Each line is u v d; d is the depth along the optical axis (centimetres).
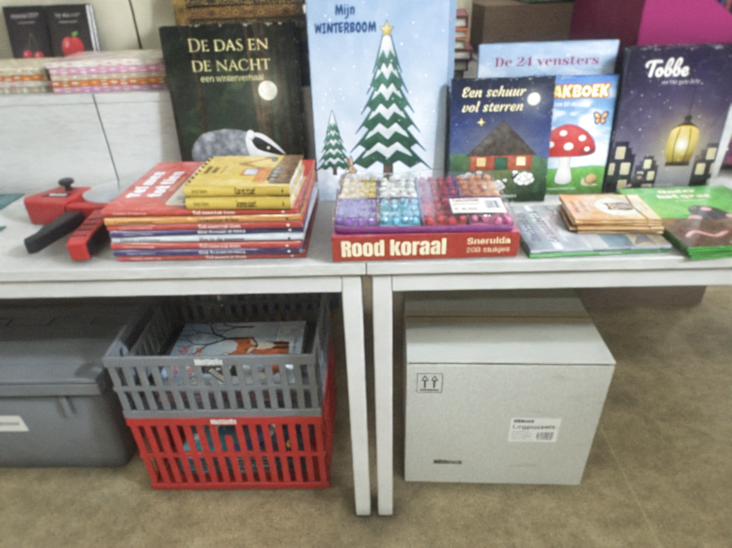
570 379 95.8
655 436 122.5
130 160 98.1
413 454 109.1
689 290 167.0
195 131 92.4
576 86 85.7
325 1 81.1
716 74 83.6
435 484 112.9
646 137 88.2
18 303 123.7
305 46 89.5
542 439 104.7
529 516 105.6
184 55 87.1
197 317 123.8
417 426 104.5
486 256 72.9
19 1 107.0
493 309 109.0
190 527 105.8
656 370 142.3
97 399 105.7
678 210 81.5
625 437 122.5
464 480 112.8
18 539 104.7
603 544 100.0
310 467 108.0
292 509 108.7
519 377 96.2
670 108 86.0
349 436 125.4
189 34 85.7
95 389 100.7
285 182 69.4
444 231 70.9
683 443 120.4
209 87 89.2
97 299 124.3
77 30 106.2
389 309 78.4
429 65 84.5
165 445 104.9
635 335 156.0
